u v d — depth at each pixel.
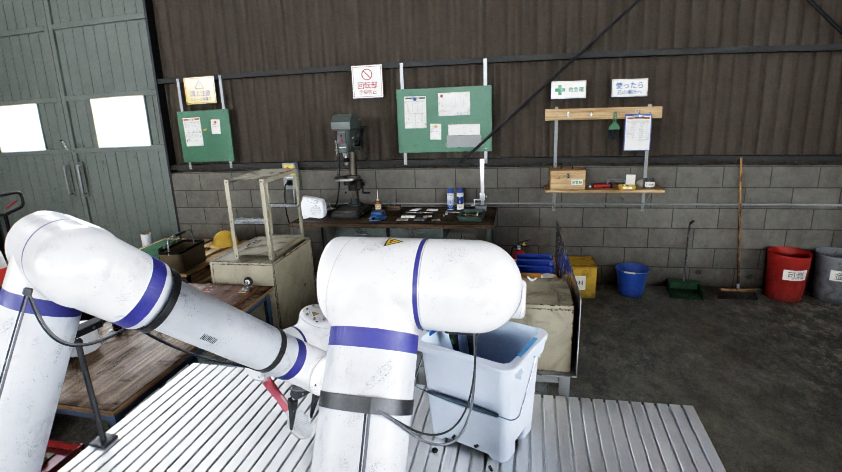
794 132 4.296
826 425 2.659
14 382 0.777
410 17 4.700
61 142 5.969
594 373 3.334
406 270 0.669
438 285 0.654
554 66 4.562
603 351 3.616
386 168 5.043
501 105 4.726
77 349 1.425
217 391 1.794
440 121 4.789
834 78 4.114
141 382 1.851
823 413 2.762
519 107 4.539
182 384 1.847
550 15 4.446
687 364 3.378
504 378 1.277
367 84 4.845
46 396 0.817
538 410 1.611
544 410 1.609
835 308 4.095
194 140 5.364
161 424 1.611
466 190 4.925
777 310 4.124
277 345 1.028
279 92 5.130
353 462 0.613
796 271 4.157
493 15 4.551
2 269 5.300
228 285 2.799
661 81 4.403
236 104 5.255
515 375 1.305
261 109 5.221
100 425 1.500
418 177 4.986
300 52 4.969
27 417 0.793
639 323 4.029
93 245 0.726
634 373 3.306
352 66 4.826
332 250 0.712
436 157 4.990
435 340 1.490
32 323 0.787
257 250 2.954
